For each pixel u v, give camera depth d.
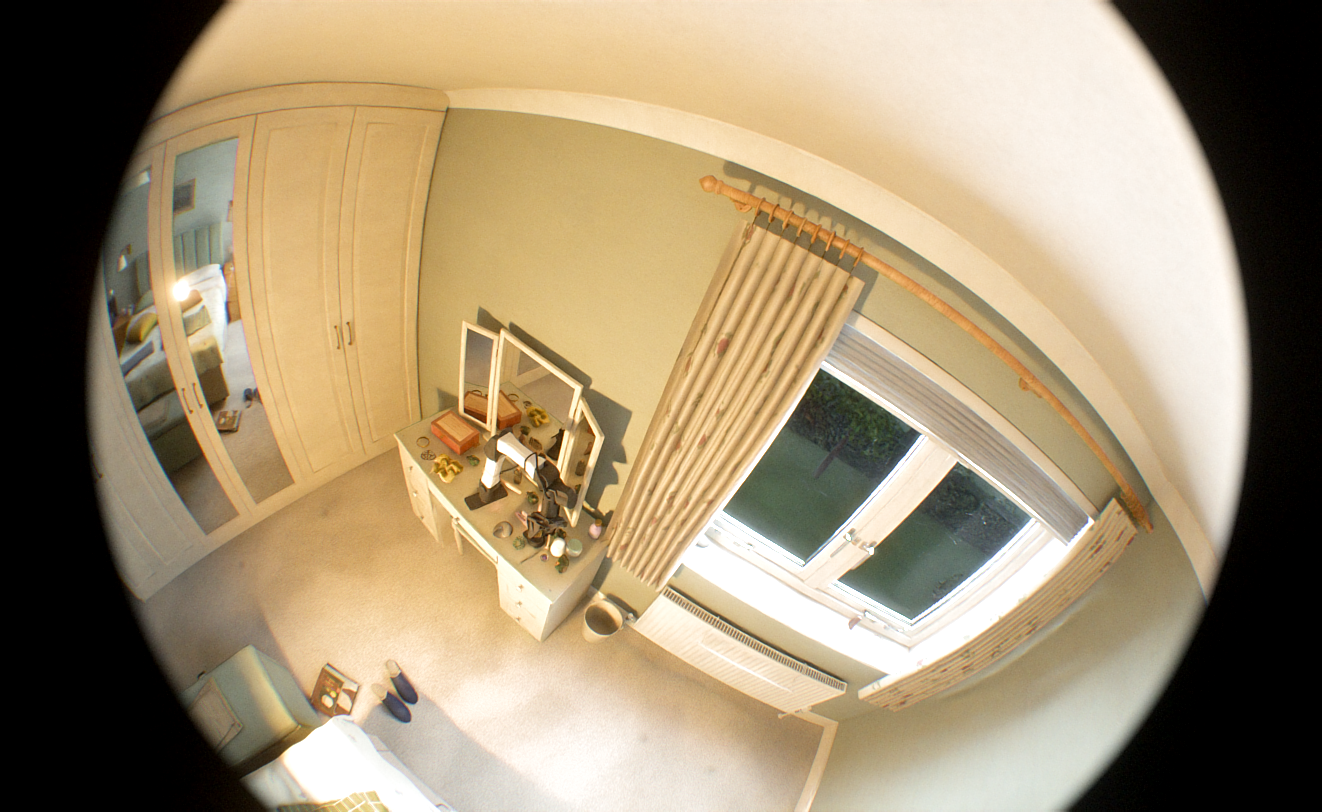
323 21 0.149
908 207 0.636
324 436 1.512
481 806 0.653
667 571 1.320
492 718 1.107
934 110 0.220
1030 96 0.098
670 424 1.084
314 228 0.996
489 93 1.058
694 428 1.038
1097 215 0.132
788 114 0.488
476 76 0.786
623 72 0.554
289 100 0.509
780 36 0.236
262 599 0.808
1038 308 0.542
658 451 1.144
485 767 0.859
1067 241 0.224
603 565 1.742
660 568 1.326
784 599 1.361
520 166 1.177
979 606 0.972
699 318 0.963
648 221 1.030
